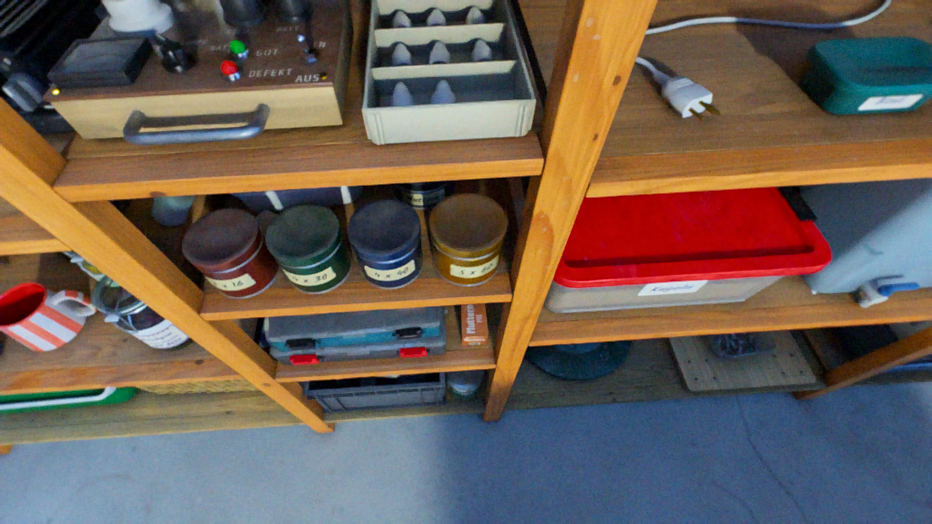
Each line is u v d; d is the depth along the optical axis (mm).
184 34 361
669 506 982
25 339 697
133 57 322
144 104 325
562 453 1051
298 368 737
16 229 386
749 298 689
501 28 396
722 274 552
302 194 574
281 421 996
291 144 348
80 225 363
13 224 389
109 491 1023
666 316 674
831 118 402
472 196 508
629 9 239
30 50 386
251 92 322
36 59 390
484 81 371
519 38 433
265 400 1024
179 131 312
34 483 1036
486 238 473
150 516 992
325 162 335
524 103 317
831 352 1064
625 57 263
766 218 606
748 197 629
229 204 613
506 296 522
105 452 1073
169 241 860
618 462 1037
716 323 665
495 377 791
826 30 489
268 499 1007
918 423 1074
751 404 1108
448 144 344
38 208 343
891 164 366
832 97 395
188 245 475
